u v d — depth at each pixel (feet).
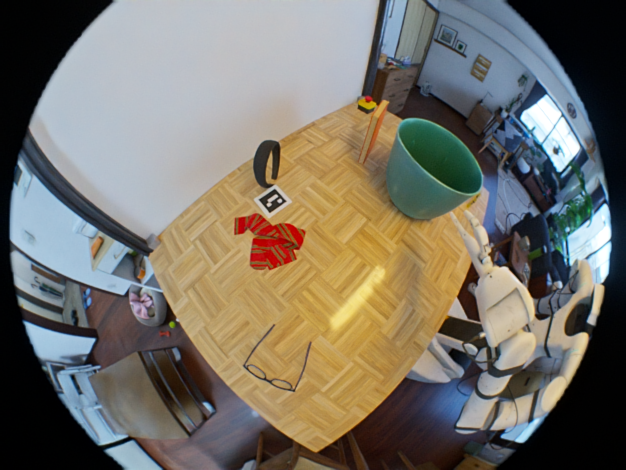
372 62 2.143
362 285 1.618
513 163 6.181
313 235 1.803
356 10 1.143
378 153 2.296
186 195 1.784
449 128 7.249
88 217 0.764
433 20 4.052
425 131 1.624
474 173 1.349
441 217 1.930
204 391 2.897
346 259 1.714
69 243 1.420
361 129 2.502
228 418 2.633
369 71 2.320
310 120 2.477
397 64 4.417
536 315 1.780
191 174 1.664
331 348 1.391
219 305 1.505
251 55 1.138
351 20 1.282
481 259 0.781
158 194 1.460
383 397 1.170
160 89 0.813
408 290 1.594
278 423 1.057
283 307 1.529
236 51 1.013
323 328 1.463
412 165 1.258
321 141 2.345
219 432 2.368
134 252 2.942
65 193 0.455
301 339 1.420
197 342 1.341
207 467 1.468
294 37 1.206
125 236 1.229
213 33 0.731
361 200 1.977
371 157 2.256
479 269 0.789
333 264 1.693
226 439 2.282
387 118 2.698
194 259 1.667
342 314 1.513
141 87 0.668
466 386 2.755
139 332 3.268
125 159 0.941
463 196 1.137
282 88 1.703
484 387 0.510
